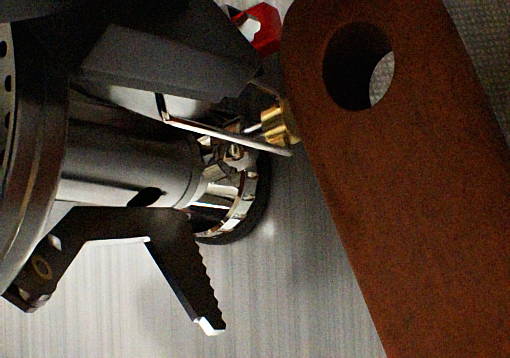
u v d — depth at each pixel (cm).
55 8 10.4
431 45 15.5
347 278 19.7
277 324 20.3
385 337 15.6
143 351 21.5
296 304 20.1
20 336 23.0
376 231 15.6
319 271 19.9
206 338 20.9
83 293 22.3
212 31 13.5
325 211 20.0
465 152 15.1
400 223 15.4
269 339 20.3
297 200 20.2
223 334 20.8
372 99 19.6
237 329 20.6
